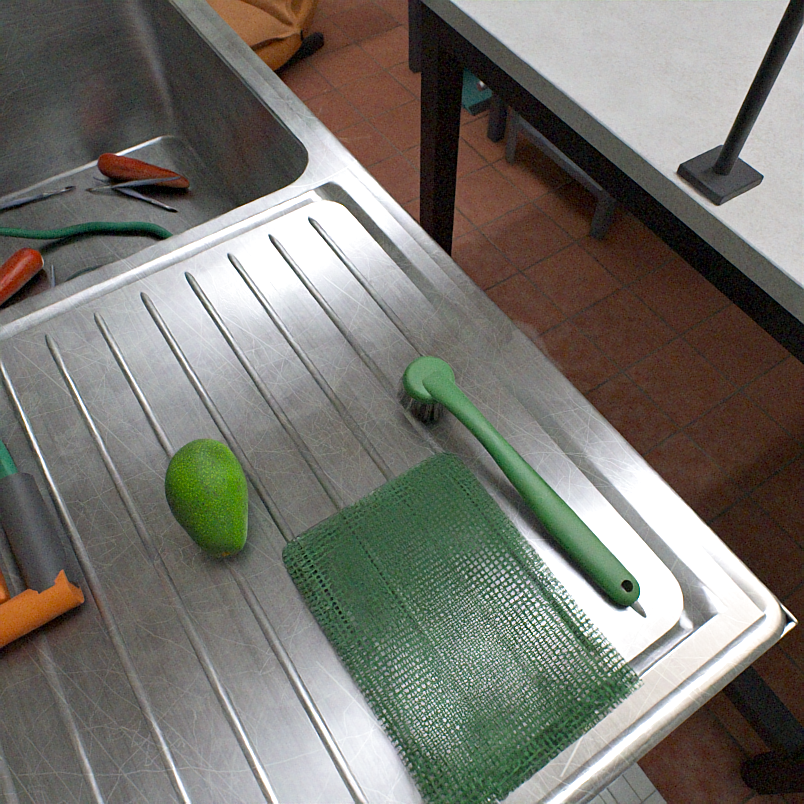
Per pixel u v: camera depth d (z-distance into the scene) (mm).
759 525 1451
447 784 419
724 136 722
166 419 559
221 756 428
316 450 543
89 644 464
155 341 601
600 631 467
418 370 537
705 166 679
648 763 1214
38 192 1108
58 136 1083
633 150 714
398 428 553
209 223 670
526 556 480
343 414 557
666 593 481
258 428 554
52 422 558
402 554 493
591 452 533
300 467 535
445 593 469
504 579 482
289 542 500
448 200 1221
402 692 442
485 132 2150
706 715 1255
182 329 608
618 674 433
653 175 706
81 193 1107
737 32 826
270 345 598
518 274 1832
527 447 543
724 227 657
